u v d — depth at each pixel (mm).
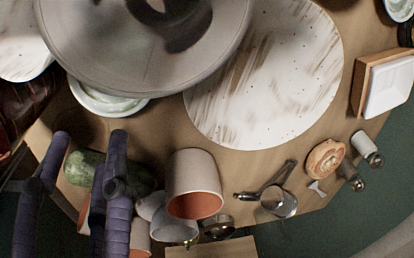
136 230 377
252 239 775
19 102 114
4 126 97
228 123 260
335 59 209
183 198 304
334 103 279
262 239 1194
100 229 128
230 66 213
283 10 169
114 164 114
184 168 257
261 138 281
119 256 78
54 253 1174
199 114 236
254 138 279
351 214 465
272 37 195
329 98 246
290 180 403
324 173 353
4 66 98
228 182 368
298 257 744
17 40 114
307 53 211
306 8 166
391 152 339
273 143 287
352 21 192
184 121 262
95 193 140
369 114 241
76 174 229
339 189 525
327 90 240
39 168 100
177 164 266
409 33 182
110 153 119
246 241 770
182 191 231
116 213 91
